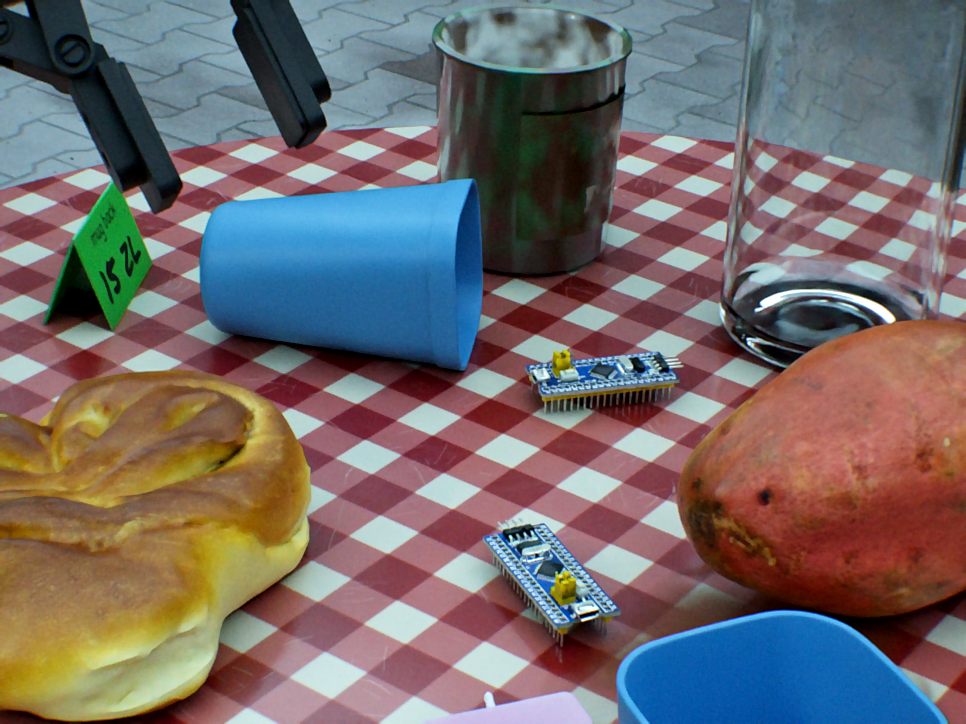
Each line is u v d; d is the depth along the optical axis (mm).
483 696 628
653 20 4294
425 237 772
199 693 624
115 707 602
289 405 775
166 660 613
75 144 3629
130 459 646
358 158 977
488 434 762
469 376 799
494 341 825
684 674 493
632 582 683
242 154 976
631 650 650
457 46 880
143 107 569
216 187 942
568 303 856
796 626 499
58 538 617
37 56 570
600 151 857
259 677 632
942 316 858
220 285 792
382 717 618
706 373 808
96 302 841
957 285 883
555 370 779
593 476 740
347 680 633
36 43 570
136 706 604
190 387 691
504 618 663
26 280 855
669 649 488
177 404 676
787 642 501
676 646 489
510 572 668
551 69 827
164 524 626
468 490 728
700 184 965
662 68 4055
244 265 788
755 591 681
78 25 568
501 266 872
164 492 635
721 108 3886
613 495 729
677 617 666
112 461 647
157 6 4255
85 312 833
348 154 980
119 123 574
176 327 825
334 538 699
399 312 781
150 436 655
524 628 659
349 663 640
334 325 790
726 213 938
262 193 939
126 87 567
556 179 851
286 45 577
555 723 601
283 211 796
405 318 782
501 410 778
